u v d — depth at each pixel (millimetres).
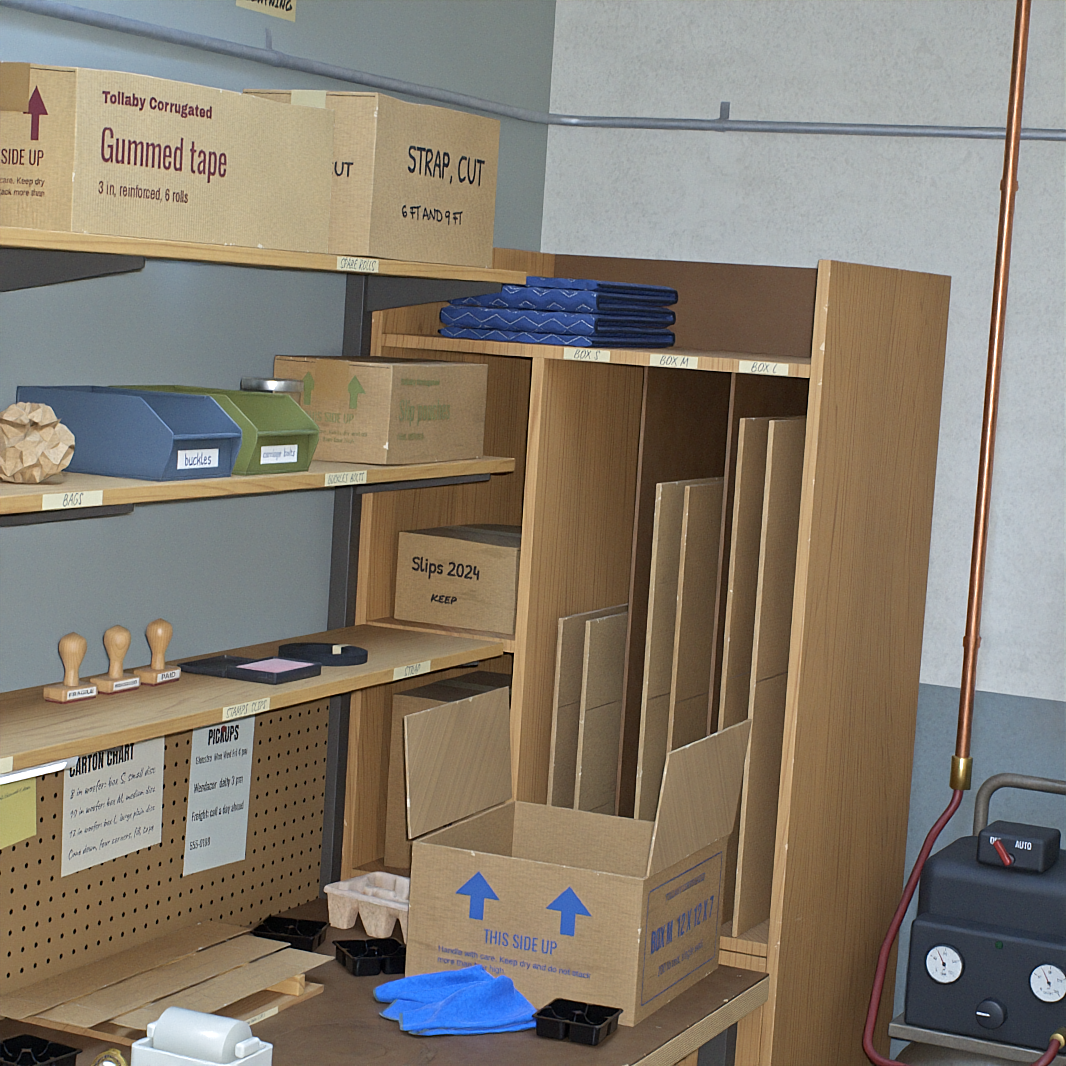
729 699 3285
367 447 3043
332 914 3318
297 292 3335
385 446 3033
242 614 3289
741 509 3253
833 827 3423
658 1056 2884
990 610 3729
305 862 3429
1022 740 3719
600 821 3293
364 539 3497
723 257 3882
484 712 3265
